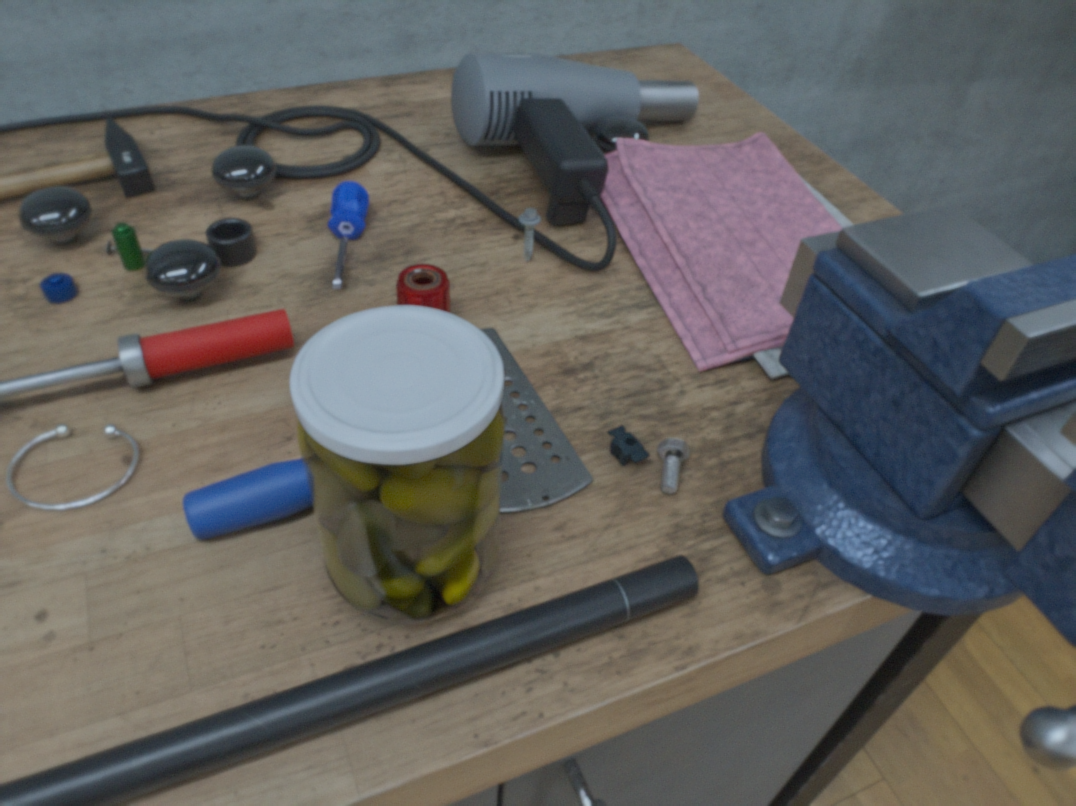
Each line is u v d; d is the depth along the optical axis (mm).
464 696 372
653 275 601
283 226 627
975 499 388
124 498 438
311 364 323
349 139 730
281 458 464
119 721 353
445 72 842
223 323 497
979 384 345
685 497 462
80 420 475
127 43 717
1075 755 277
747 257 595
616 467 475
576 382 523
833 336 425
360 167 696
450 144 734
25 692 359
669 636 400
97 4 687
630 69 876
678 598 401
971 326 330
